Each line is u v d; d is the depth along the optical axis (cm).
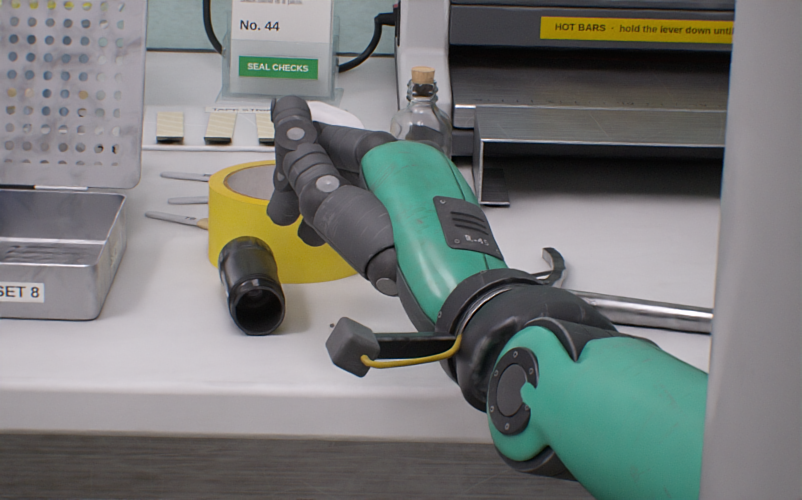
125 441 130.1
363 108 180.3
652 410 101.1
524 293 113.5
